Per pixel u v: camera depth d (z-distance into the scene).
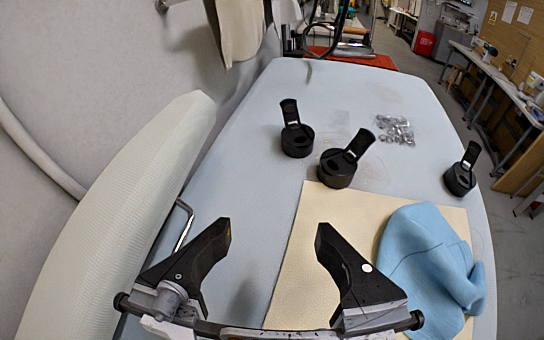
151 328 0.065
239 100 0.624
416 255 0.196
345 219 0.278
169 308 0.065
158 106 0.308
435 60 2.756
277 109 0.488
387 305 0.070
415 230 0.199
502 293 0.455
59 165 0.157
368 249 0.241
